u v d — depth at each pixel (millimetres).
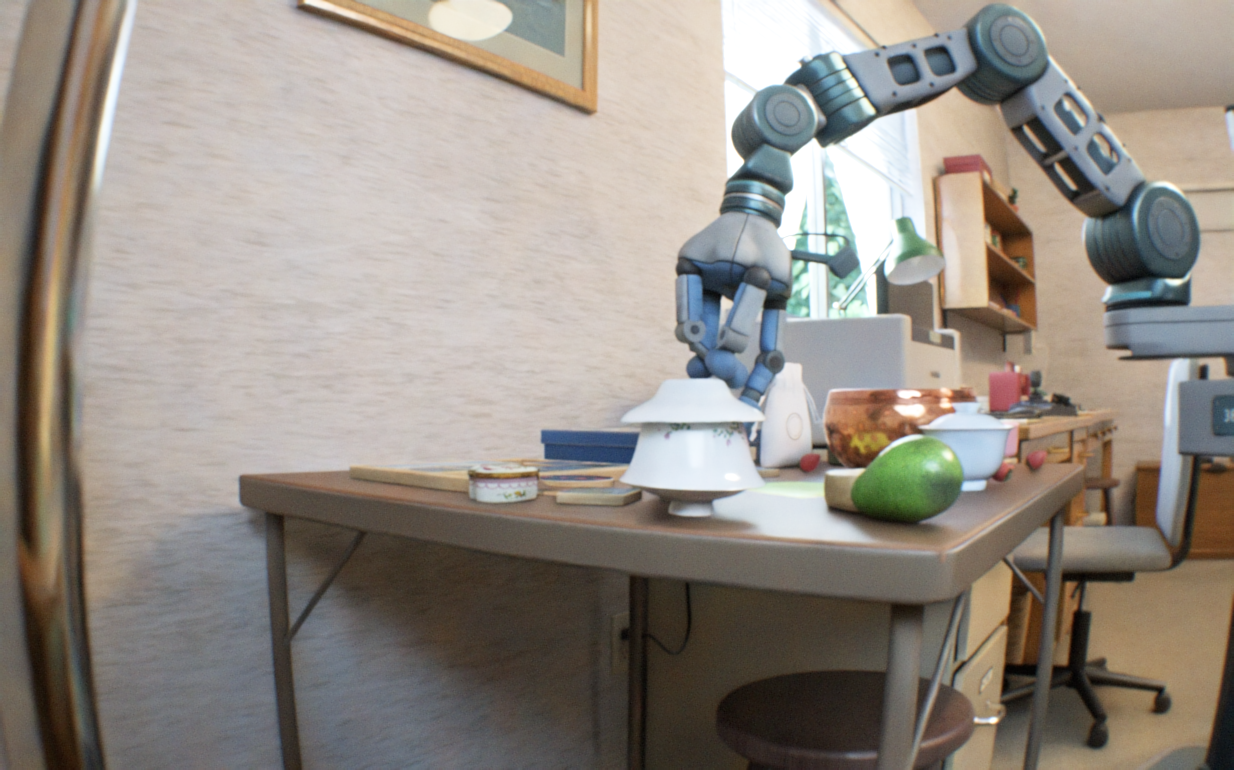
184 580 901
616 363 1565
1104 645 2405
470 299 1286
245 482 903
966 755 1317
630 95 1621
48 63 155
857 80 806
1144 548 1677
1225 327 749
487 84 1317
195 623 907
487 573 1297
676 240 1731
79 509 174
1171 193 800
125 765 805
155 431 884
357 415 1117
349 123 1108
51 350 163
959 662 1293
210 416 943
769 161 778
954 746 779
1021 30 804
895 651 503
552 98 1436
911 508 556
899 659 500
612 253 1563
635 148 1629
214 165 946
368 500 767
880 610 1332
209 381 943
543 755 1378
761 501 744
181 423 912
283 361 1028
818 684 986
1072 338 4416
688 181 1775
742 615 1482
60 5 155
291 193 1037
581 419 1484
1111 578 1790
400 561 1165
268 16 995
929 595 471
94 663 795
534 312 1397
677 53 1761
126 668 827
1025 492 740
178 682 879
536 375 1397
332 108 1084
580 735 1457
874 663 1330
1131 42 3276
